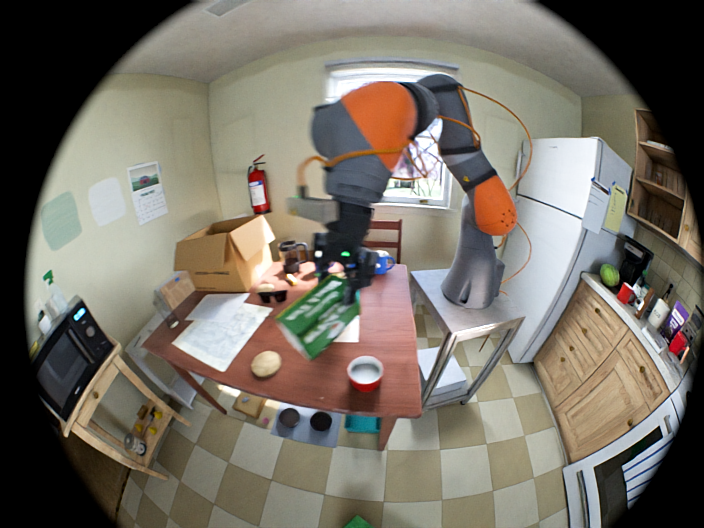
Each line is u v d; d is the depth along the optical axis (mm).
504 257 1501
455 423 998
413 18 401
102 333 356
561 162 645
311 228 1657
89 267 394
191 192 1153
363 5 309
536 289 1068
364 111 185
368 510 619
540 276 1024
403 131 212
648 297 287
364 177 237
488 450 810
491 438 868
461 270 690
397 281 920
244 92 915
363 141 209
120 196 523
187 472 593
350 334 651
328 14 375
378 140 209
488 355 1408
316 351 327
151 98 377
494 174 446
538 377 1134
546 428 802
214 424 925
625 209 436
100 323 483
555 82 494
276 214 1599
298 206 239
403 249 1688
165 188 881
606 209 502
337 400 460
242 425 965
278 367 530
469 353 1447
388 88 169
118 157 392
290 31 485
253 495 615
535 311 1069
